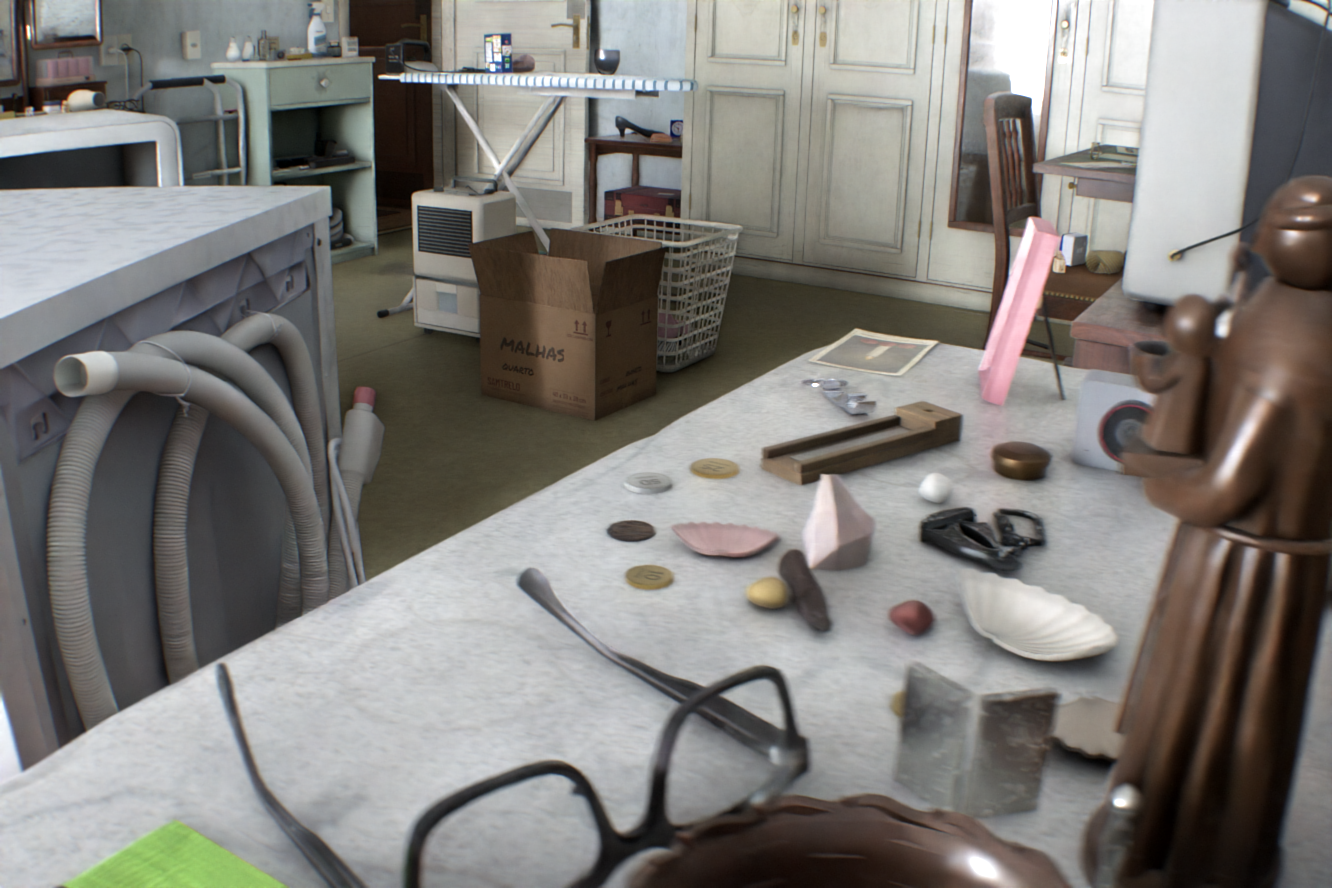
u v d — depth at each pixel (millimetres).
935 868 257
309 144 5278
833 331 4248
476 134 4006
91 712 703
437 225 3837
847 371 797
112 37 4212
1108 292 1337
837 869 262
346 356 3753
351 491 1129
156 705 384
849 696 411
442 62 6283
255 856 315
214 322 911
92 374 663
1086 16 4092
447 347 3883
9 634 645
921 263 4693
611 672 421
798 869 261
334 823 332
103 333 748
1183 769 293
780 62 4709
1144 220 1207
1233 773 286
